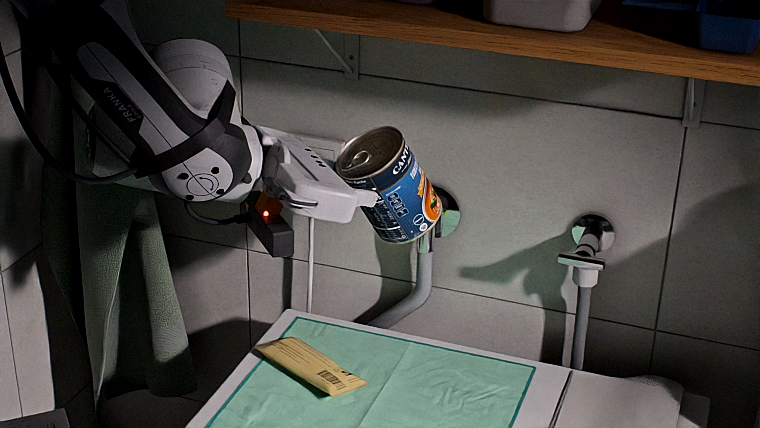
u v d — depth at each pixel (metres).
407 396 1.440
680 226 1.427
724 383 1.497
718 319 1.462
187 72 1.108
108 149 1.149
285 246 1.249
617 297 1.499
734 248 1.414
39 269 1.692
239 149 1.079
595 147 1.423
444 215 1.532
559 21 1.197
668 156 1.394
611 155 1.420
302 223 1.625
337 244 1.619
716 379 1.499
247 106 1.576
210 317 1.759
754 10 1.172
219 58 1.147
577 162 1.439
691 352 1.495
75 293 1.688
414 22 1.229
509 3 1.207
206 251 1.707
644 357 1.522
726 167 1.375
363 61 1.485
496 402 1.432
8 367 1.659
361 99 1.509
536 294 1.540
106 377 1.795
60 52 0.971
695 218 1.416
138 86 1.002
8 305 1.634
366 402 1.426
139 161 1.067
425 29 1.220
